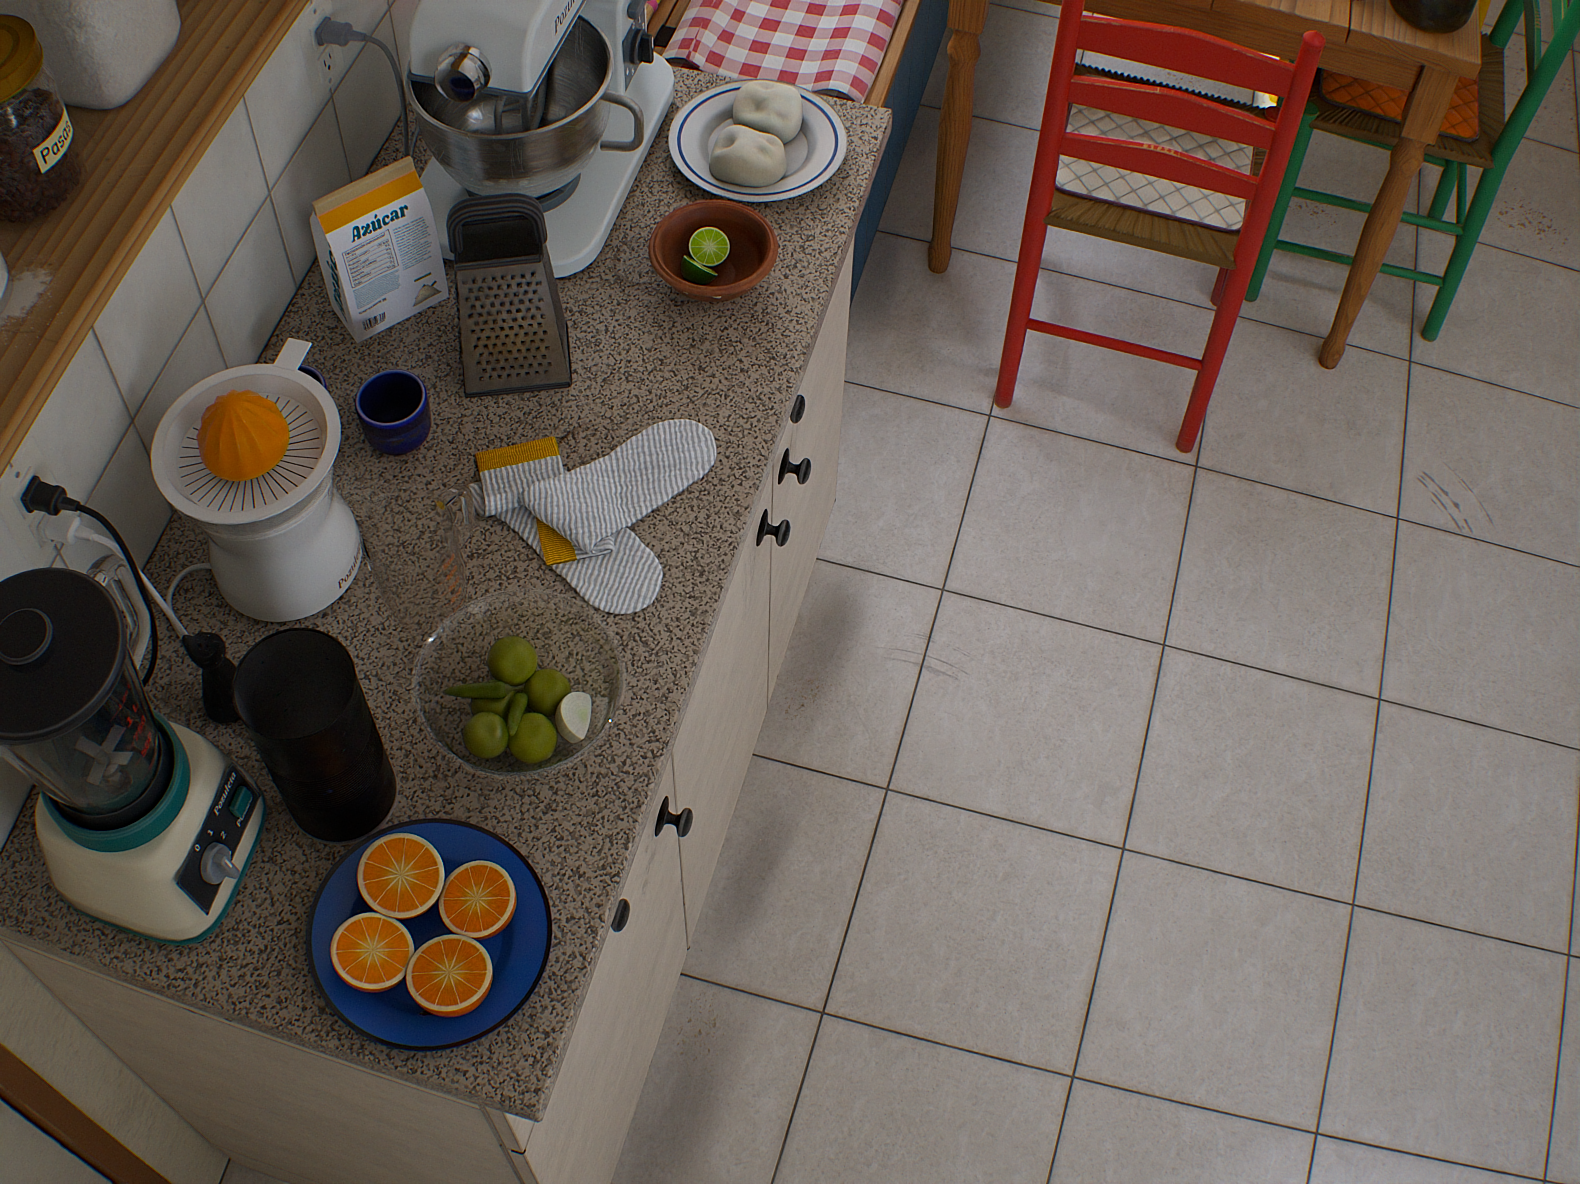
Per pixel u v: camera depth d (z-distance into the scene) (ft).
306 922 4.805
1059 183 8.344
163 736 4.614
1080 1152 7.344
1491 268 10.129
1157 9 8.032
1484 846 8.096
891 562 8.965
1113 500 9.176
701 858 7.221
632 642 5.294
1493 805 8.213
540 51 5.390
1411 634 8.740
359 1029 4.578
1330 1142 7.335
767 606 7.314
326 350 5.902
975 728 8.462
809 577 8.498
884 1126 7.419
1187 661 8.658
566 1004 4.689
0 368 3.348
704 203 6.033
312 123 5.797
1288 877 8.030
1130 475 9.263
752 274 5.859
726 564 5.442
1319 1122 7.387
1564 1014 7.619
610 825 4.975
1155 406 9.512
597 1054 5.905
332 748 4.486
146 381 5.150
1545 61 7.952
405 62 6.418
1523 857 8.060
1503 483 9.259
